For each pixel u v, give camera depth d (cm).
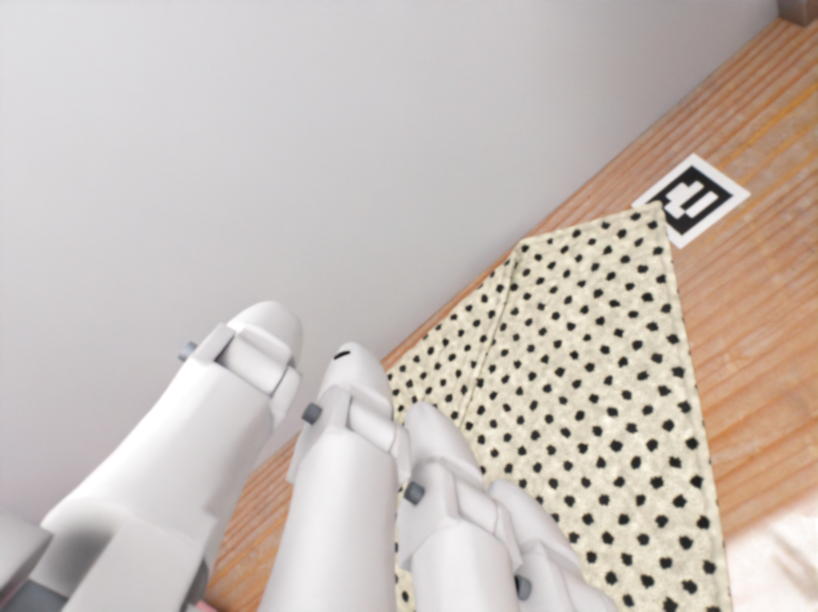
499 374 62.0
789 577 40.2
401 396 69.3
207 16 38.1
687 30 54.3
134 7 36.2
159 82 40.0
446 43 46.0
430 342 68.7
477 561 6.7
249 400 6.3
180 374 6.4
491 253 67.6
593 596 7.9
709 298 51.1
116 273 50.1
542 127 56.4
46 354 53.7
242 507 82.0
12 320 49.6
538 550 8.6
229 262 53.9
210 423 5.6
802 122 51.8
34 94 37.6
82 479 69.6
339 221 55.3
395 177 54.0
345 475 6.4
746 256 50.5
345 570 5.0
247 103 43.5
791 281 47.4
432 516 7.4
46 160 40.9
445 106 50.4
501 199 61.6
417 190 56.2
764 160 52.7
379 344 72.4
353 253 59.2
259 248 54.1
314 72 43.7
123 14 36.2
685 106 60.3
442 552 6.8
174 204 47.4
